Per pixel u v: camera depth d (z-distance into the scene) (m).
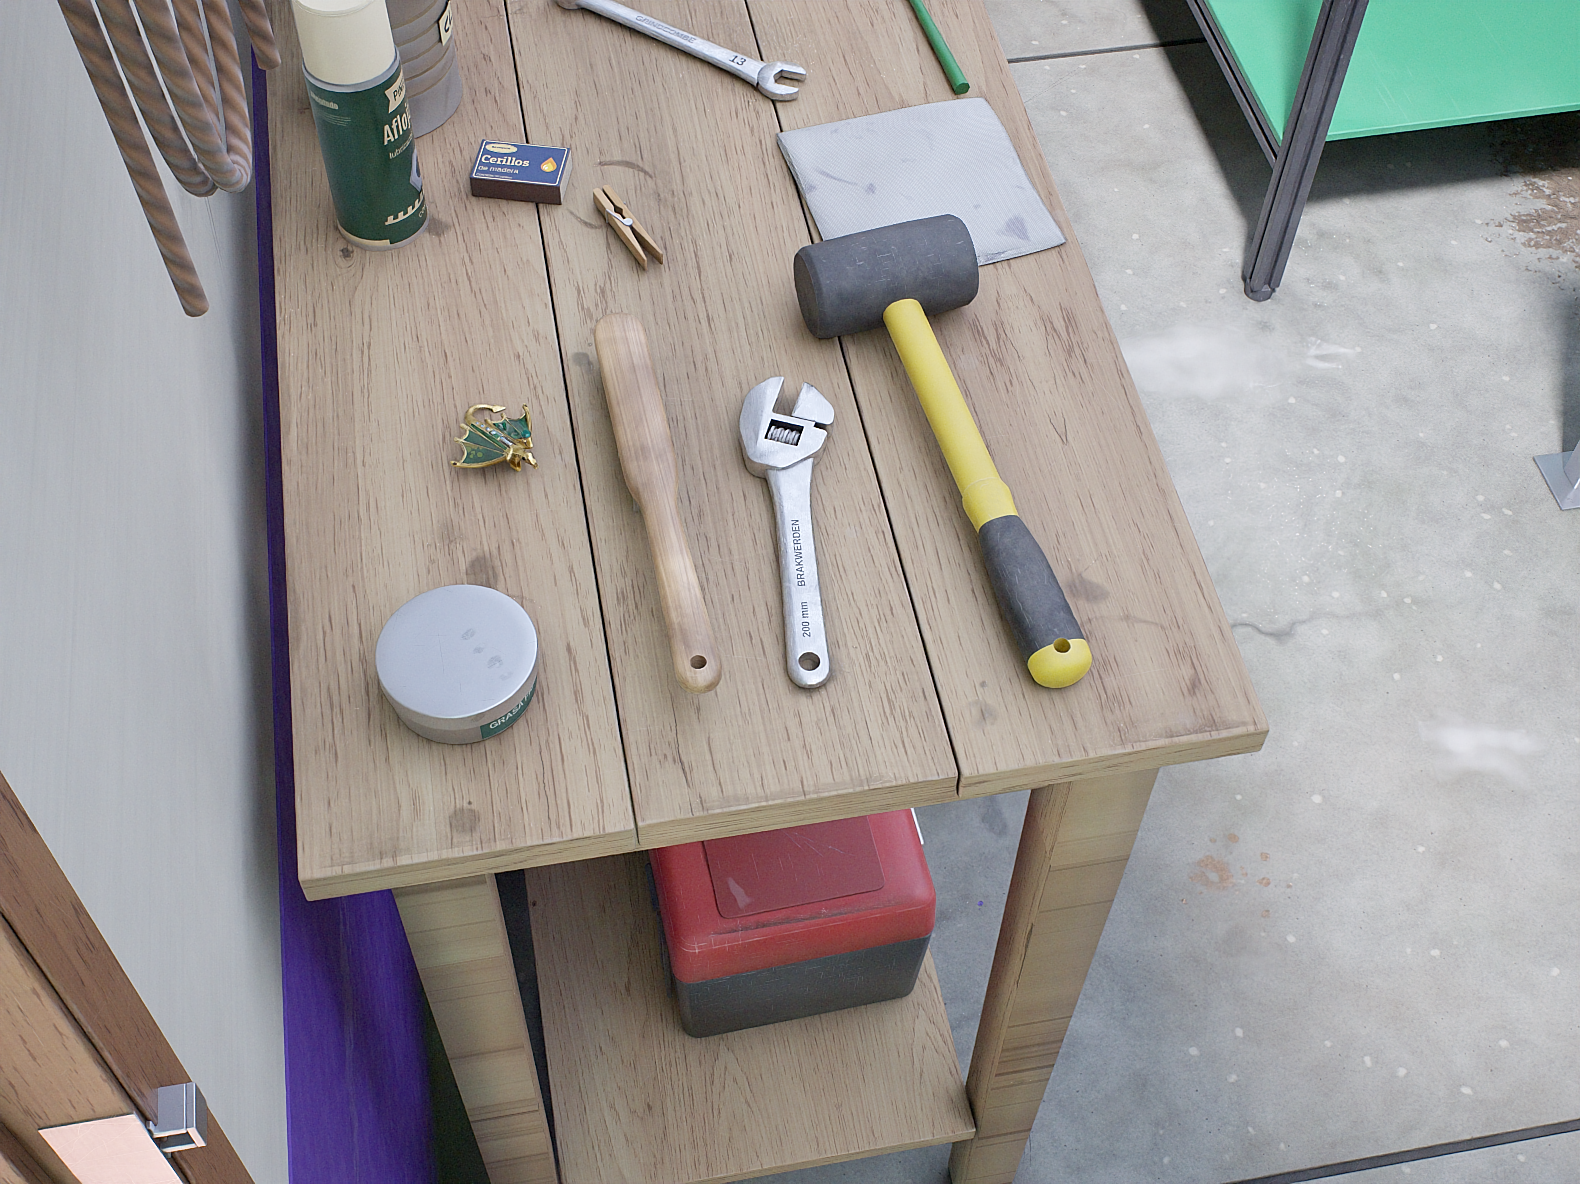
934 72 1.295
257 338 1.286
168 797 0.806
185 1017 0.780
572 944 1.606
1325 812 1.922
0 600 0.601
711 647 0.964
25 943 0.573
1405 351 2.301
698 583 0.993
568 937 1.609
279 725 1.129
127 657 0.767
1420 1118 1.735
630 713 0.987
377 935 1.477
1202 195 2.459
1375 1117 1.735
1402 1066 1.764
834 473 1.084
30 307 0.691
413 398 1.113
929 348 1.097
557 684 0.997
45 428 0.688
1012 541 1.022
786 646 1.005
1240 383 2.266
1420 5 2.330
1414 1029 1.786
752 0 1.338
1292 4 2.327
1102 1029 1.781
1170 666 1.010
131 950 0.706
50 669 0.649
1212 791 1.934
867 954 1.482
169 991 0.758
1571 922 1.854
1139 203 2.448
